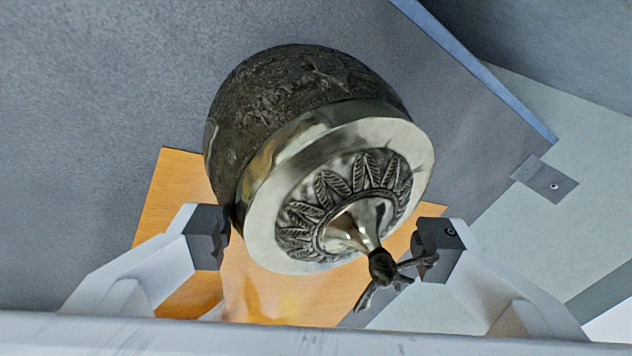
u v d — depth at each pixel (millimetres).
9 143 120
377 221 94
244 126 89
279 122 83
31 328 51
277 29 134
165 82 129
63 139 128
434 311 446
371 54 163
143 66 122
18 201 137
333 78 89
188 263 89
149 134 141
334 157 84
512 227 382
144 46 118
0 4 95
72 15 103
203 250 88
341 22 144
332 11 139
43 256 161
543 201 359
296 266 116
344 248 99
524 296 71
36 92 113
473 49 409
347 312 423
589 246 319
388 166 90
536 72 341
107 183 149
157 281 80
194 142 154
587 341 56
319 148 79
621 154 311
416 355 50
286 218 89
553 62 280
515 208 383
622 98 265
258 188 82
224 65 135
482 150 282
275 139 82
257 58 109
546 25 218
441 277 93
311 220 88
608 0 153
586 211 326
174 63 126
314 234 93
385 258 78
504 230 388
